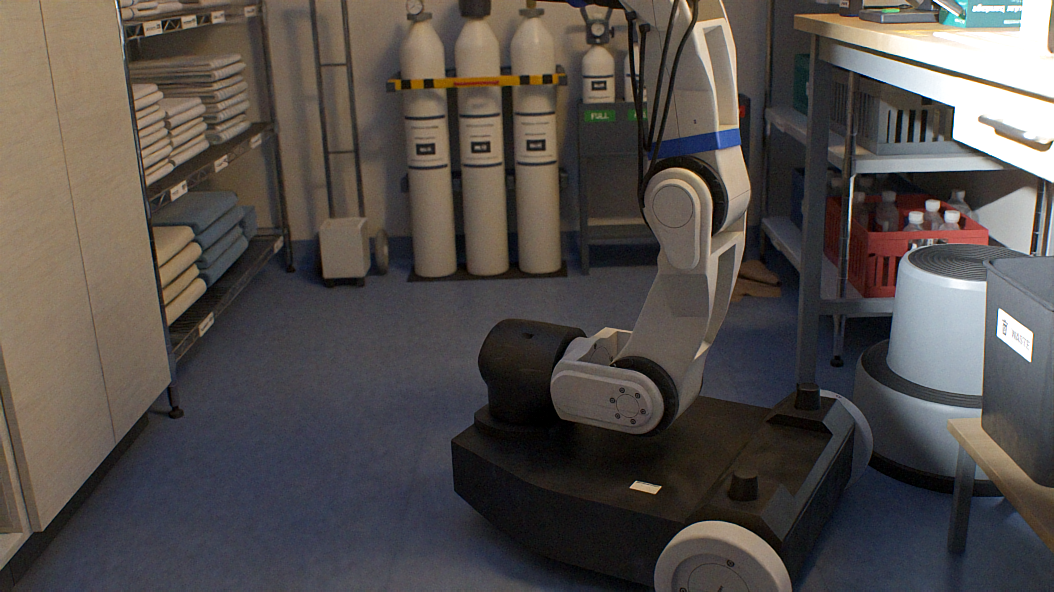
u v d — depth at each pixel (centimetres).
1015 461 150.2
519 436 179.7
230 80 300.3
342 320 298.2
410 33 312.2
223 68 293.2
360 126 337.5
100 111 196.0
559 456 174.2
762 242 333.7
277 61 331.0
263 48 324.1
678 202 151.3
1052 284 157.6
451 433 223.5
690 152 152.4
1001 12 165.1
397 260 351.4
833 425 175.0
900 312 198.3
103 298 195.3
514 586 167.4
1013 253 199.7
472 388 246.9
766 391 238.6
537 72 312.3
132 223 210.4
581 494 161.4
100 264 194.4
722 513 148.1
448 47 329.1
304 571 173.6
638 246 349.2
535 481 166.1
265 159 341.3
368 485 202.2
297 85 333.4
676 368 165.1
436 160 321.9
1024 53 118.9
